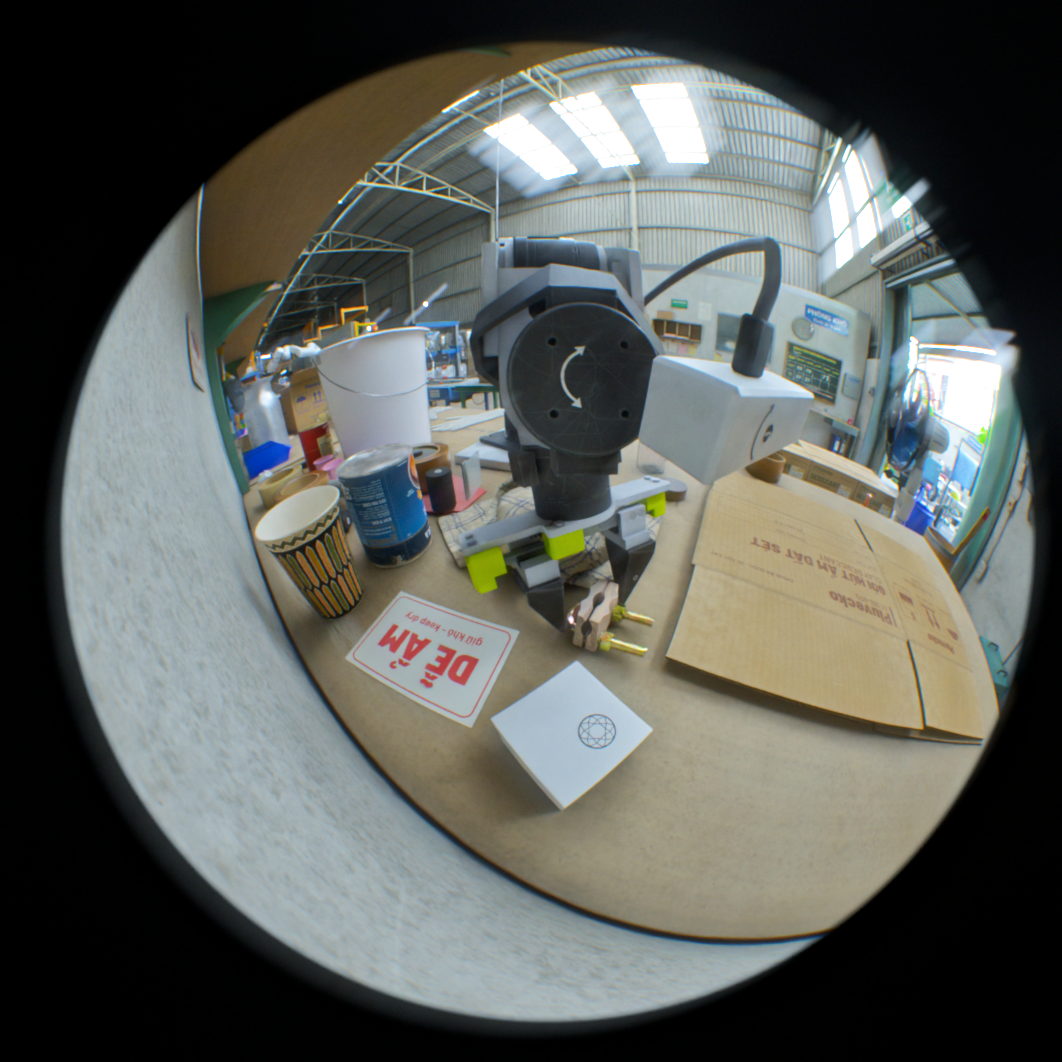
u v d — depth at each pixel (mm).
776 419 67
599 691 146
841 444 2835
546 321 83
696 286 3187
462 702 183
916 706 83
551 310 82
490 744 159
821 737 123
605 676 202
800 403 74
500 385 130
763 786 111
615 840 104
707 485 465
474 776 140
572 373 92
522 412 96
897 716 90
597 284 85
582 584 274
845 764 95
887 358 1607
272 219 129
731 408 50
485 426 756
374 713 167
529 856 97
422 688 189
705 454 60
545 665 212
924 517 964
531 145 2868
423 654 214
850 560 262
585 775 107
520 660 215
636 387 95
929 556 263
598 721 131
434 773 138
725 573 262
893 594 199
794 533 316
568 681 152
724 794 115
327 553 204
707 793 119
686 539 339
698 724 162
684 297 3399
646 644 224
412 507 290
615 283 87
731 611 223
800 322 2546
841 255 1892
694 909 52
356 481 239
